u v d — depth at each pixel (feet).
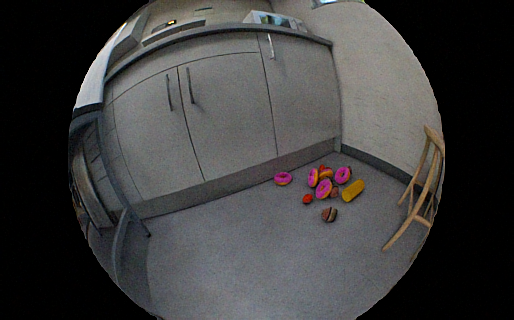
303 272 1.046
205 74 1.661
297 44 1.960
